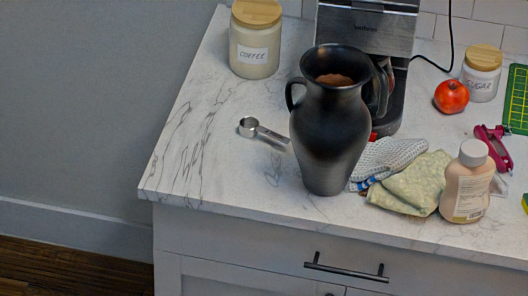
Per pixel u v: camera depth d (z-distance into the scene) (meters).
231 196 2.497
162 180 2.521
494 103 2.744
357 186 2.512
